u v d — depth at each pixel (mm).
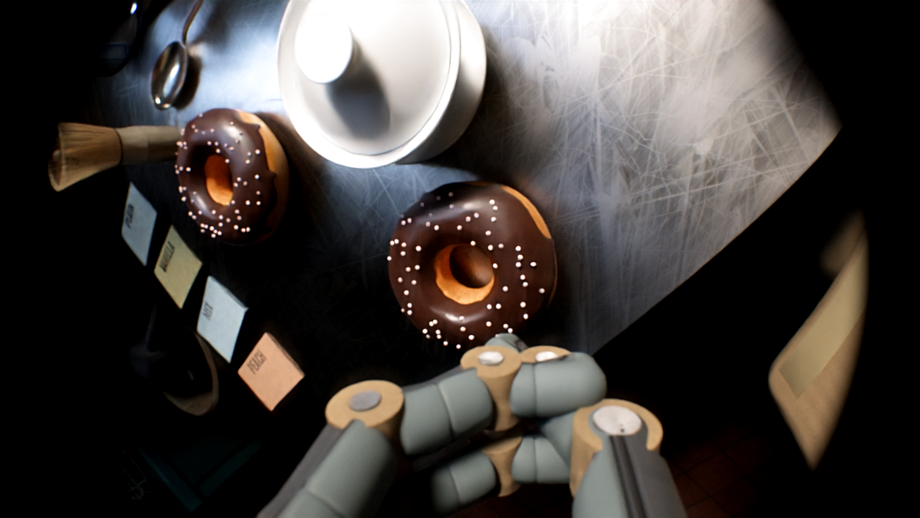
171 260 355
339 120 164
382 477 57
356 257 271
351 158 178
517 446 80
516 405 75
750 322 969
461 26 182
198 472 787
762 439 1042
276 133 264
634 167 190
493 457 79
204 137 236
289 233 287
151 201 345
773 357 969
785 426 1003
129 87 313
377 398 68
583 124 192
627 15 169
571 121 194
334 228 270
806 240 279
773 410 1007
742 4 148
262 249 303
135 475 821
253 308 330
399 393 70
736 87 161
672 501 50
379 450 59
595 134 192
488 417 73
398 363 287
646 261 201
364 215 258
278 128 262
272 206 250
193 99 285
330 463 52
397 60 145
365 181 249
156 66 277
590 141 194
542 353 97
